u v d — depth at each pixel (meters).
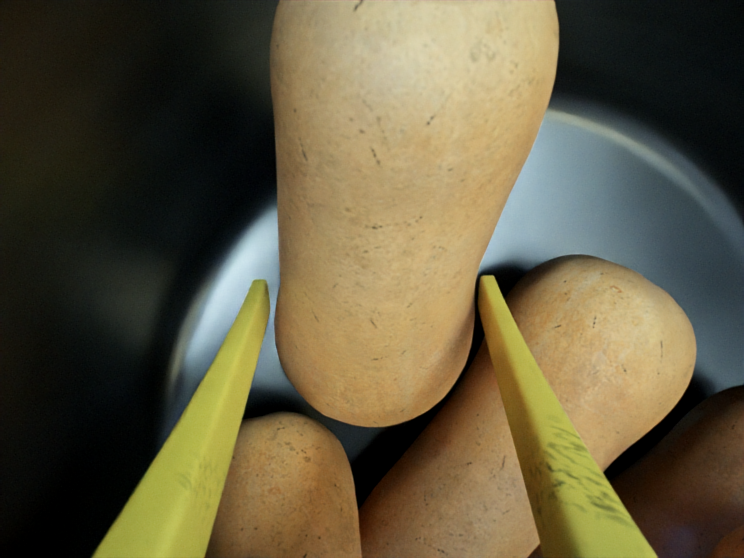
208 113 0.118
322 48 0.075
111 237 0.118
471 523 0.153
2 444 0.109
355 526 0.156
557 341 0.151
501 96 0.077
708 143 0.196
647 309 0.148
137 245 0.133
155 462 0.093
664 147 0.204
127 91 0.090
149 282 0.152
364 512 0.175
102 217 0.110
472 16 0.072
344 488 0.157
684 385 0.154
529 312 0.159
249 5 0.096
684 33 0.154
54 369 0.120
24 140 0.077
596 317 0.148
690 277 0.213
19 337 0.103
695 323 0.215
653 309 0.149
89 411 0.142
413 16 0.071
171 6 0.082
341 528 0.149
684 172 0.207
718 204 0.210
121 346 0.151
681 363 0.150
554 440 0.095
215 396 0.107
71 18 0.069
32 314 0.104
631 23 0.154
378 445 0.201
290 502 0.145
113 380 0.152
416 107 0.074
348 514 0.154
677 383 0.151
